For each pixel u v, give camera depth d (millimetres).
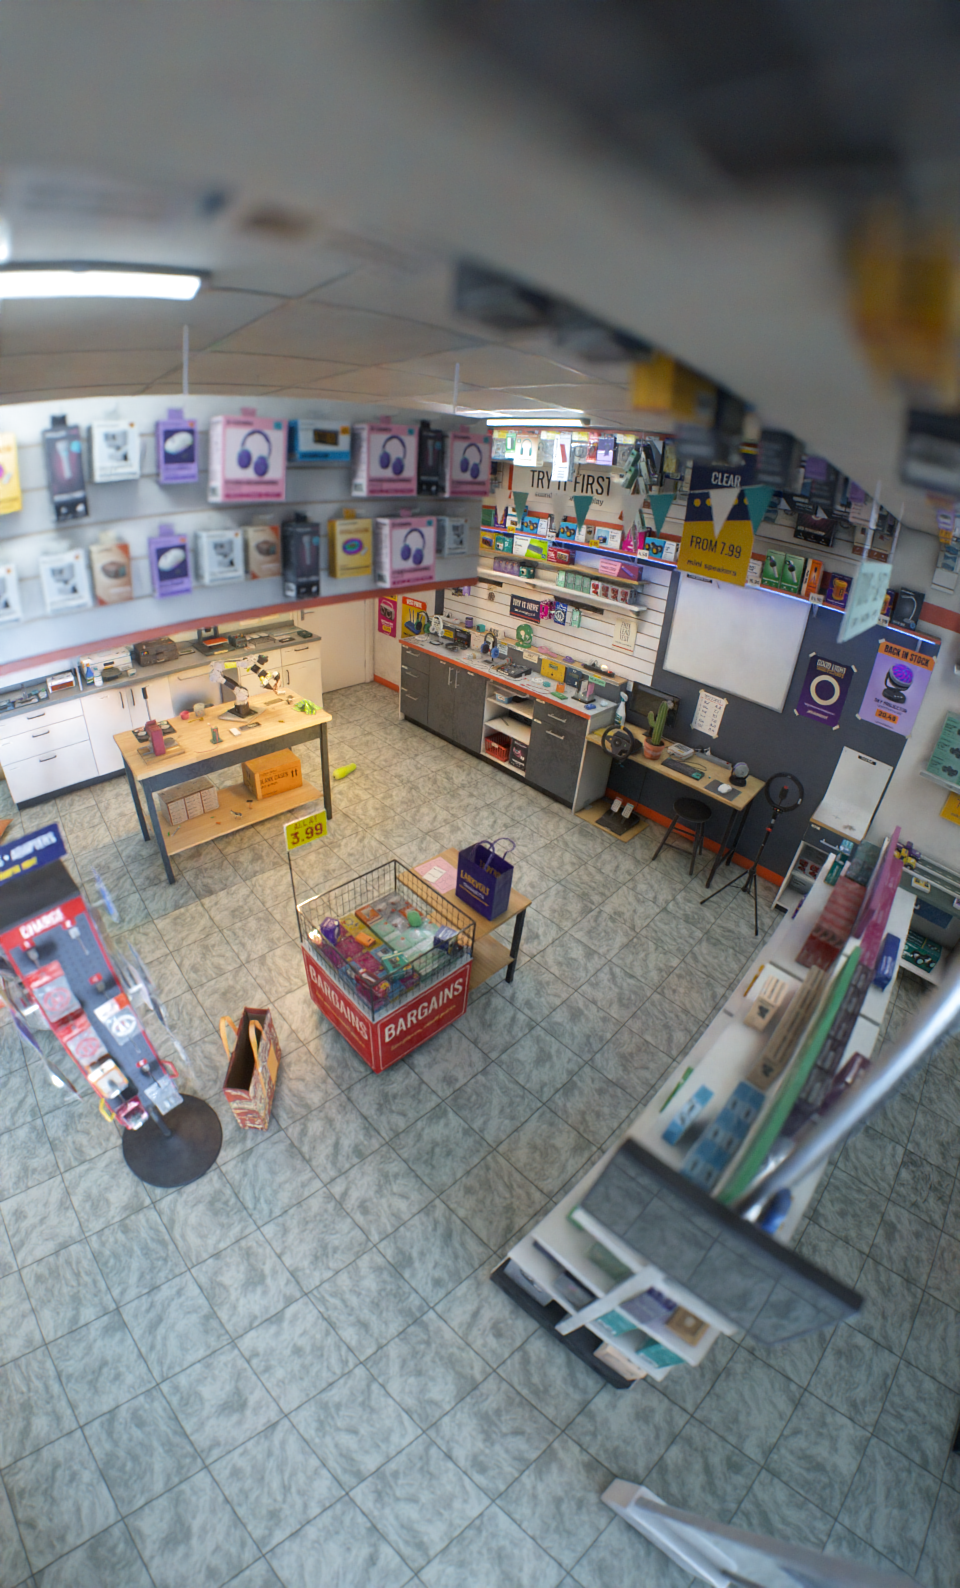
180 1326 1323
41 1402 933
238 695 3727
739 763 3601
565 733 4358
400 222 229
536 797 4762
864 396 417
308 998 2820
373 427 1393
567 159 156
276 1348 1323
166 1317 1340
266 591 1490
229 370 1602
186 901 3369
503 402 2399
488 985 2989
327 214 229
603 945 3286
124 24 67
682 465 2830
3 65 67
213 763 3420
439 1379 1282
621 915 3525
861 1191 1791
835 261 188
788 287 238
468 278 356
